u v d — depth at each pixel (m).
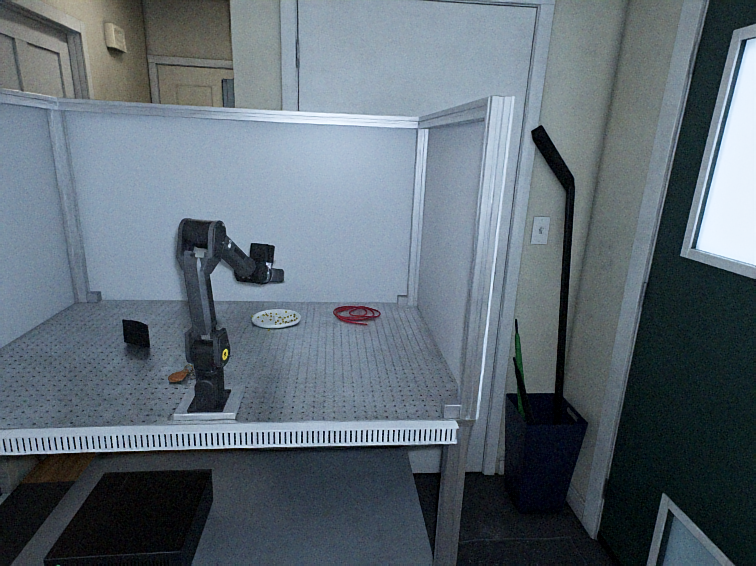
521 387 1.862
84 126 1.735
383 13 1.769
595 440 2.008
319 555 1.582
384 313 1.887
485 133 1.012
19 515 2.028
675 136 1.572
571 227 2.016
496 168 1.011
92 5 2.841
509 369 2.231
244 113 1.738
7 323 1.489
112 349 1.479
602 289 1.964
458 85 1.863
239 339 1.587
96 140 1.751
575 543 1.987
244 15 1.727
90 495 1.622
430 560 1.580
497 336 2.180
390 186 1.886
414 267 1.955
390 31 1.787
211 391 1.122
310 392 1.269
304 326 1.720
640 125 1.747
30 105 1.527
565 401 2.175
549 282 2.128
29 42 2.350
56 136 1.708
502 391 2.244
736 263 1.332
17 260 1.531
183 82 3.751
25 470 2.247
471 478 2.338
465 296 1.281
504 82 1.876
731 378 1.355
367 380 1.345
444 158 1.543
